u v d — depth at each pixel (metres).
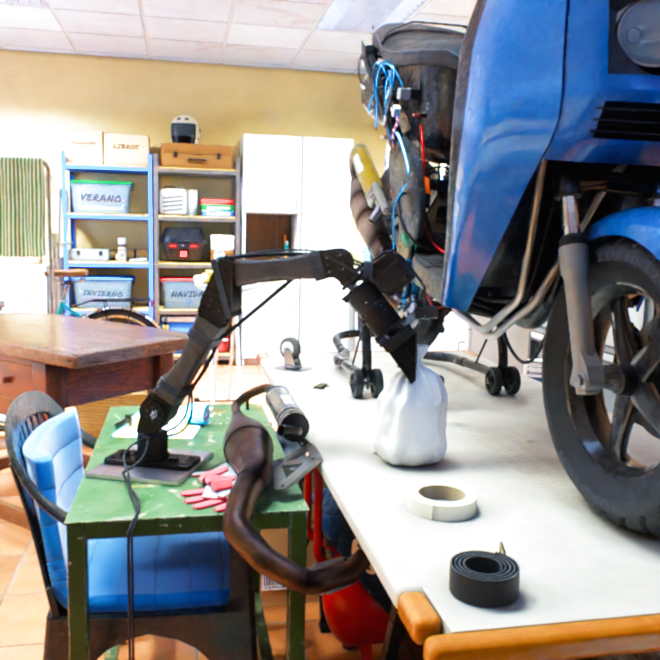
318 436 1.559
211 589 1.520
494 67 1.171
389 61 1.799
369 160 2.160
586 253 1.111
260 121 6.539
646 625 0.831
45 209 3.899
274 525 1.297
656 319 1.123
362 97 2.218
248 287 4.108
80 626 1.252
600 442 1.170
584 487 1.144
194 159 5.991
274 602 2.313
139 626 1.452
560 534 1.077
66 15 5.016
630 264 1.027
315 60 6.164
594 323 1.193
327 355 2.577
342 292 6.418
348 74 6.637
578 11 1.054
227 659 1.475
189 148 6.013
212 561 1.649
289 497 1.360
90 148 5.907
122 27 5.285
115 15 4.988
